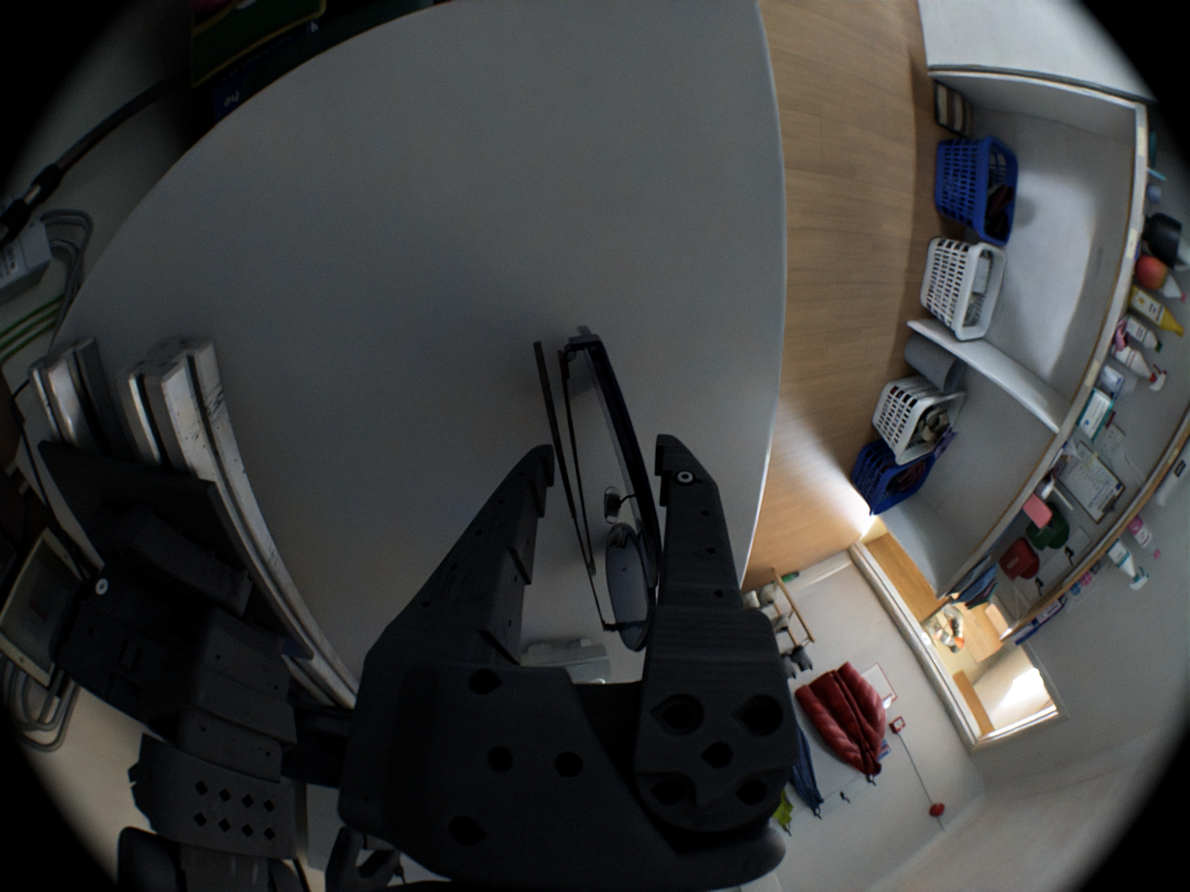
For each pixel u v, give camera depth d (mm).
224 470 91
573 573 193
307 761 184
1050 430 787
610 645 273
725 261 107
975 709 1272
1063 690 507
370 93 53
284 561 141
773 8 436
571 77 64
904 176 799
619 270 103
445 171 74
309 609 170
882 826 928
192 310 66
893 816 947
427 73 54
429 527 149
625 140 78
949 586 1151
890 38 435
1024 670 1867
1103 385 443
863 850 852
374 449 119
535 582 191
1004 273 843
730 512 192
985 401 1153
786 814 1161
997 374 851
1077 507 645
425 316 97
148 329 59
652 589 110
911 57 469
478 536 76
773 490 1678
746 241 104
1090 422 446
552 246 94
